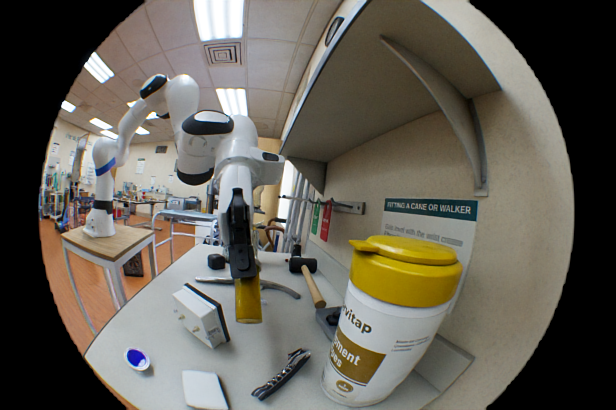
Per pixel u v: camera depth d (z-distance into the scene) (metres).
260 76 2.062
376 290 0.111
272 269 0.579
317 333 0.273
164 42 0.719
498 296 0.087
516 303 0.052
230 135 0.310
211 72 1.787
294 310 0.348
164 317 0.200
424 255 0.102
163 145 4.918
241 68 1.816
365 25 0.088
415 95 0.188
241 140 0.307
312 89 0.238
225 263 0.514
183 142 0.278
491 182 0.124
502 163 0.102
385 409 0.084
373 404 0.099
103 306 0.495
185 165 0.316
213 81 2.046
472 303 0.124
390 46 0.099
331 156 0.628
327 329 0.261
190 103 0.354
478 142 0.134
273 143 2.566
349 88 0.220
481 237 0.137
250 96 2.667
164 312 0.213
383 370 0.096
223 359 0.166
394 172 0.327
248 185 0.250
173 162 5.119
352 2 0.433
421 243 0.140
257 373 0.156
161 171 5.009
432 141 0.226
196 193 5.446
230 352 0.185
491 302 0.094
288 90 2.469
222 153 0.289
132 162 4.540
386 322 0.102
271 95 2.647
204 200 5.535
